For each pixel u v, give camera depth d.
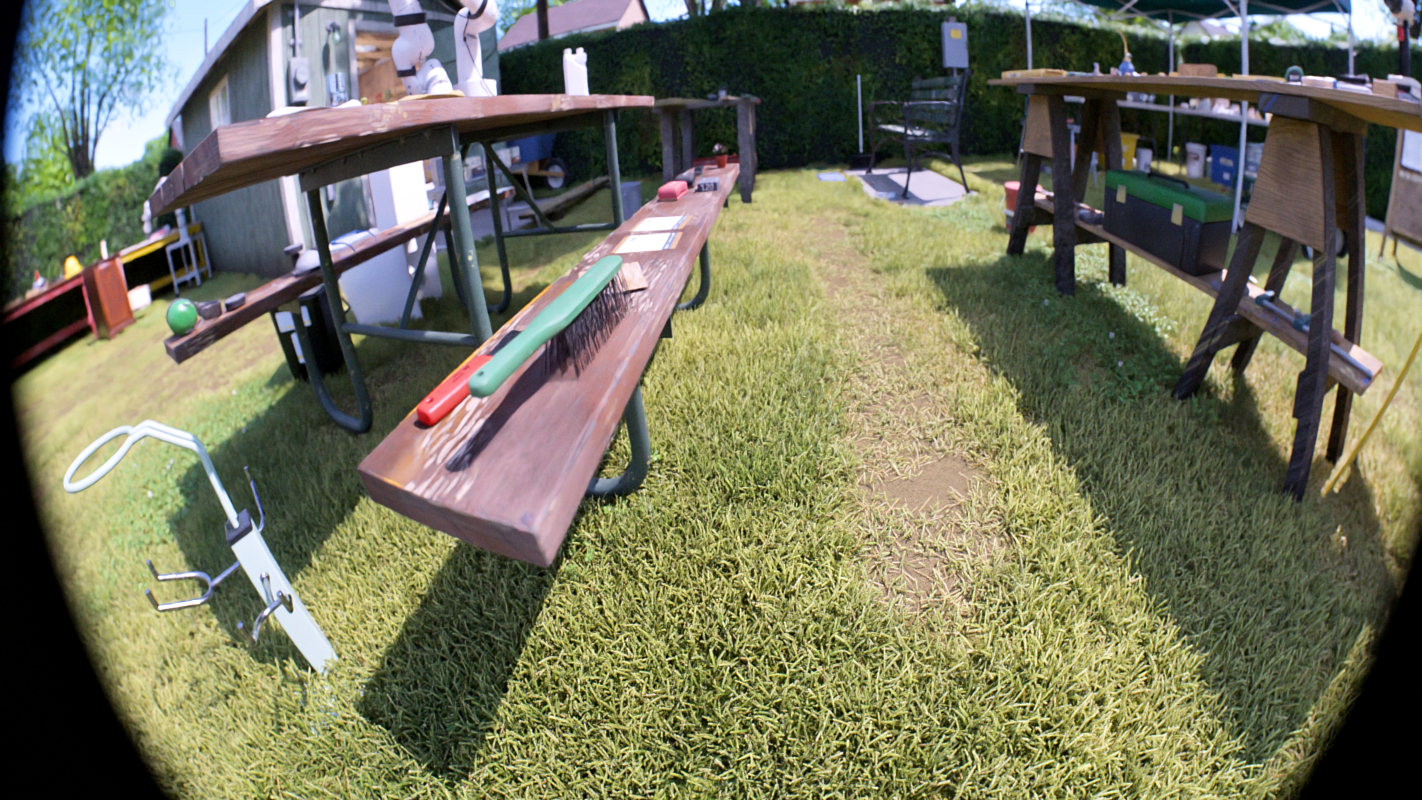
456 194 0.702
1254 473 0.388
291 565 0.443
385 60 5.260
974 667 0.401
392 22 3.558
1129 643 0.326
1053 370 0.979
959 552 0.613
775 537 0.705
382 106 0.480
